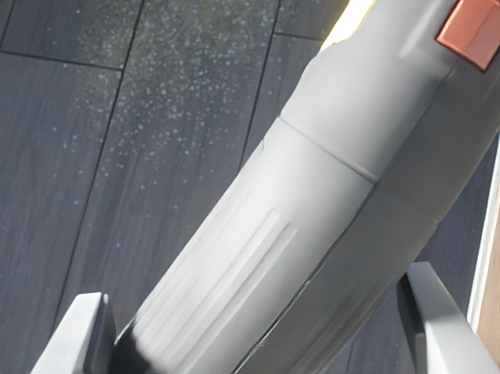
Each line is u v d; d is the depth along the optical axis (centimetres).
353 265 20.2
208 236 21.7
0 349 145.7
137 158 150.0
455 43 19.8
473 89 20.0
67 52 156.5
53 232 149.1
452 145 20.2
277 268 20.3
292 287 20.3
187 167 148.4
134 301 144.4
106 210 148.6
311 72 21.7
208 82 151.4
